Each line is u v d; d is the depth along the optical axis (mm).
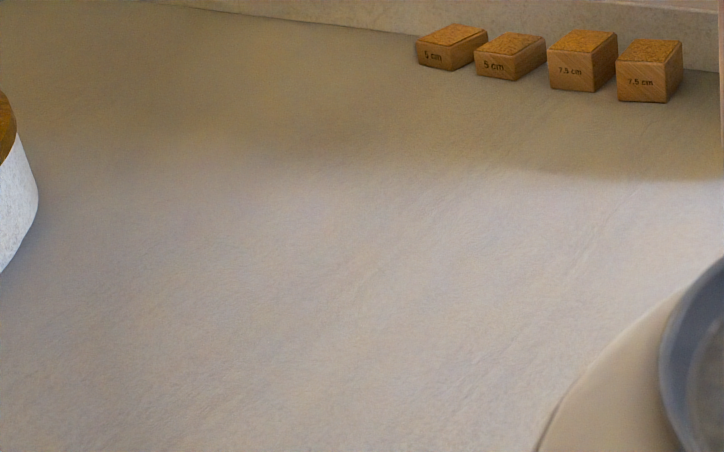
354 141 1985
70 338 1512
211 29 2555
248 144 2006
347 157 1931
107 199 1859
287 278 1605
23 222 1705
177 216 1790
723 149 1856
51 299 1601
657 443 576
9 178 1677
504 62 2156
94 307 1575
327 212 1766
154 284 1617
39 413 1376
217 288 1595
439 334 1459
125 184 1902
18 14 2752
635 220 1676
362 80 2227
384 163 1901
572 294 1518
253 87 2236
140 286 1615
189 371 1428
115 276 1644
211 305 1558
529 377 1368
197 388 1396
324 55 2361
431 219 1723
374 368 1406
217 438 1311
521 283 1550
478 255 1622
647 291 1511
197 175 1913
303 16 2545
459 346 1433
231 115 2123
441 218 1724
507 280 1559
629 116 1993
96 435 1331
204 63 2371
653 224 1662
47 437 1334
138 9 2719
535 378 1365
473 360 1406
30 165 1995
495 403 1330
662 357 595
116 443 1316
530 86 2141
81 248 1723
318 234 1708
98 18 2681
